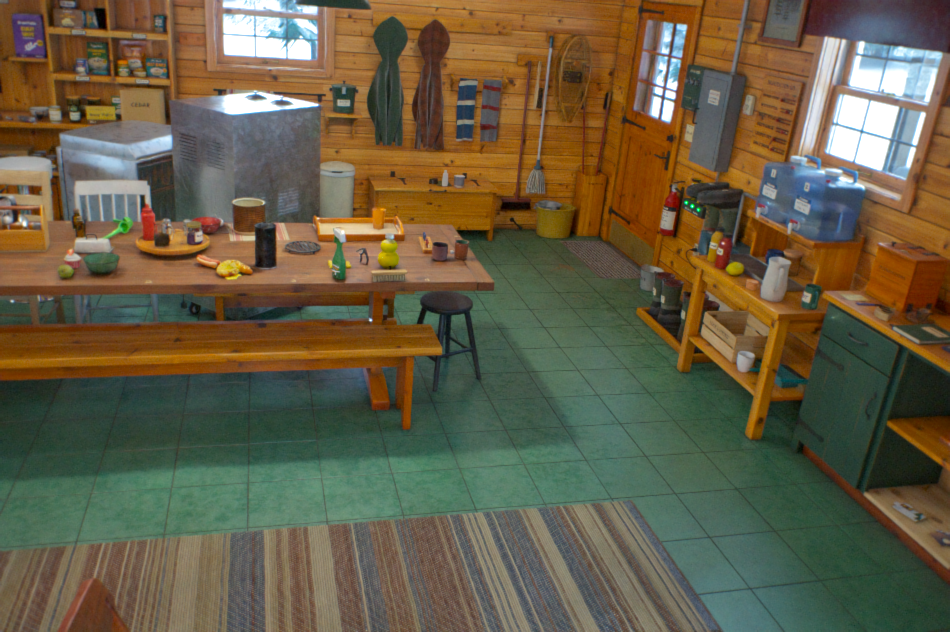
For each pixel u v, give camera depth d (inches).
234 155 176.29
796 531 138.48
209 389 167.70
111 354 140.21
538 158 284.37
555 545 129.48
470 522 133.21
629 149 271.92
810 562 131.02
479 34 266.21
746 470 155.31
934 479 148.09
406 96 268.31
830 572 129.09
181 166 187.12
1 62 236.60
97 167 203.80
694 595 121.21
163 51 245.52
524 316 218.42
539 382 182.77
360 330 158.00
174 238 157.24
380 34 254.33
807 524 140.63
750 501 145.72
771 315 156.84
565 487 145.13
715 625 115.73
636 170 267.09
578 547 129.47
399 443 154.30
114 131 212.83
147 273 143.50
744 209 207.33
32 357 136.89
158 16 238.19
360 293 179.55
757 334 187.13
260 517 130.39
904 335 133.76
